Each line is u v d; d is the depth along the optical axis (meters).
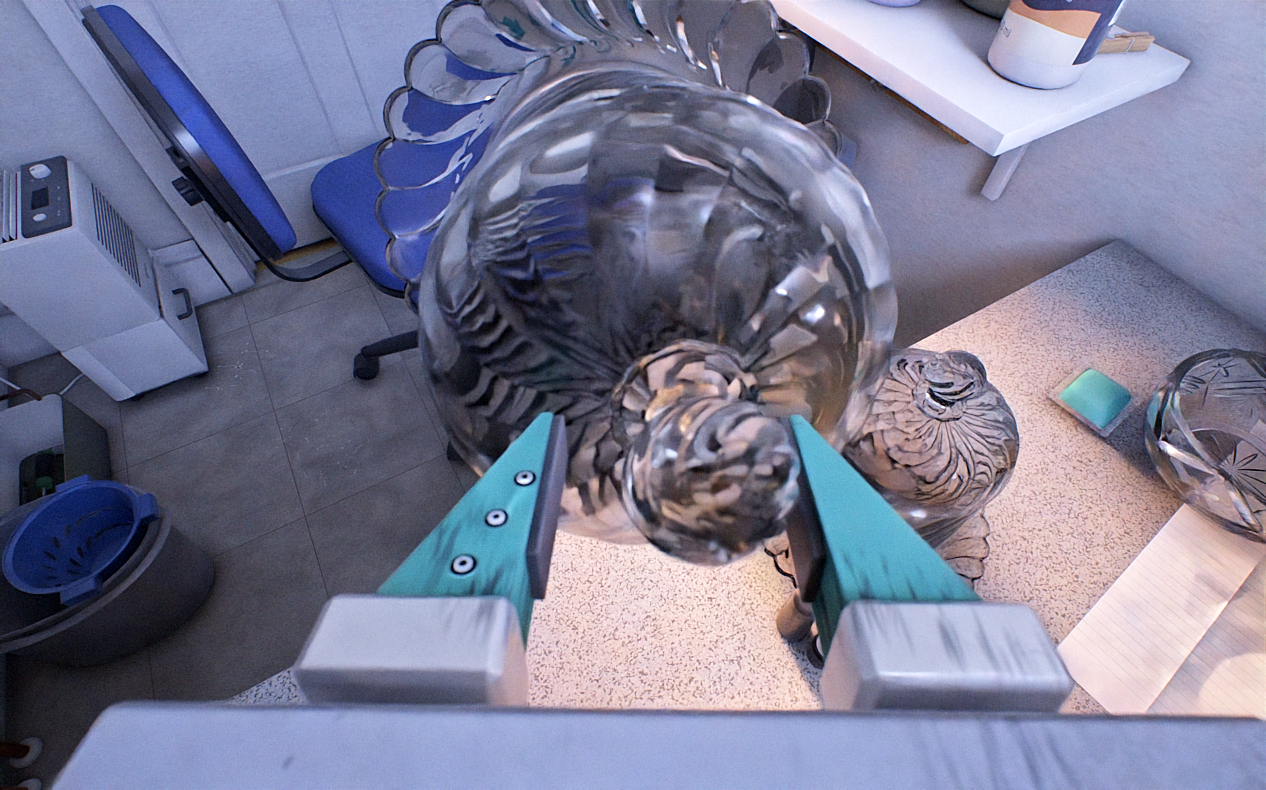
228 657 1.214
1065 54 0.453
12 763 1.097
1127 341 0.542
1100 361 0.528
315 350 1.668
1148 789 0.055
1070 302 0.569
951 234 0.800
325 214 1.191
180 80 0.755
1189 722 0.059
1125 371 0.523
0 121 1.282
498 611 0.076
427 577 0.083
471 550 0.086
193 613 1.261
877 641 0.073
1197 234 0.568
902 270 0.898
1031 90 0.478
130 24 0.818
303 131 1.669
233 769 0.056
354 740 0.058
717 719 0.059
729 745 0.057
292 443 1.499
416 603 0.077
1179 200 0.569
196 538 1.354
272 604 1.275
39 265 1.222
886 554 0.086
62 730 1.135
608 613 0.397
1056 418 0.493
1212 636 0.396
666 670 0.378
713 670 0.378
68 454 1.310
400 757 0.056
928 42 0.521
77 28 1.232
